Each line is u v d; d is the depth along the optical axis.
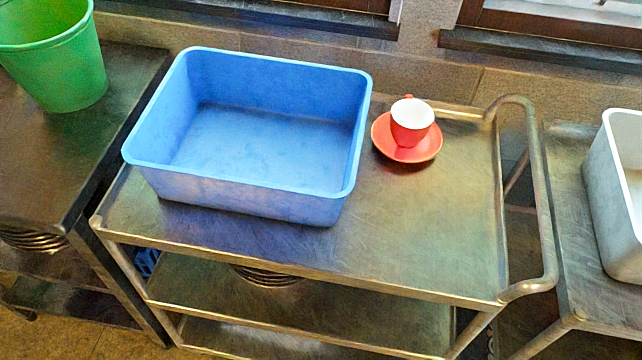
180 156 0.966
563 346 1.094
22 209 0.852
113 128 0.985
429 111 0.958
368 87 0.915
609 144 0.843
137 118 1.049
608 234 0.826
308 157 0.977
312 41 1.108
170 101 0.927
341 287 1.167
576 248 0.864
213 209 0.890
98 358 1.513
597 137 0.916
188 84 0.996
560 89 1.079
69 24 1.029
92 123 0.992
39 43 0.839
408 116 1.001
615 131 0.930
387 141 1.001
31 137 0.962
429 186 0.943
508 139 1.237
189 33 1.154
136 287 1.044
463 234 0.875
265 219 0.880
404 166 0.974
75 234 0.898
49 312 1.423
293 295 1.150
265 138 1.006
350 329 1.102
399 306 1.142
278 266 0.809
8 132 0.968
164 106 0.906
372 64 1.125
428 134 1.017
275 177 0.941
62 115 1.004
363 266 0.826
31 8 0.987
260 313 1.118
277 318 1.112
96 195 1.229
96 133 0.975
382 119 1.030
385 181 0.947
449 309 1.141
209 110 1.053
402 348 1.078
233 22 1.103
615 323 0.777
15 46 0.830
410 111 0.992
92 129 0.981
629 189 0.953
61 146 0.949
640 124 0.908
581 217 0.908
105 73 1.050
